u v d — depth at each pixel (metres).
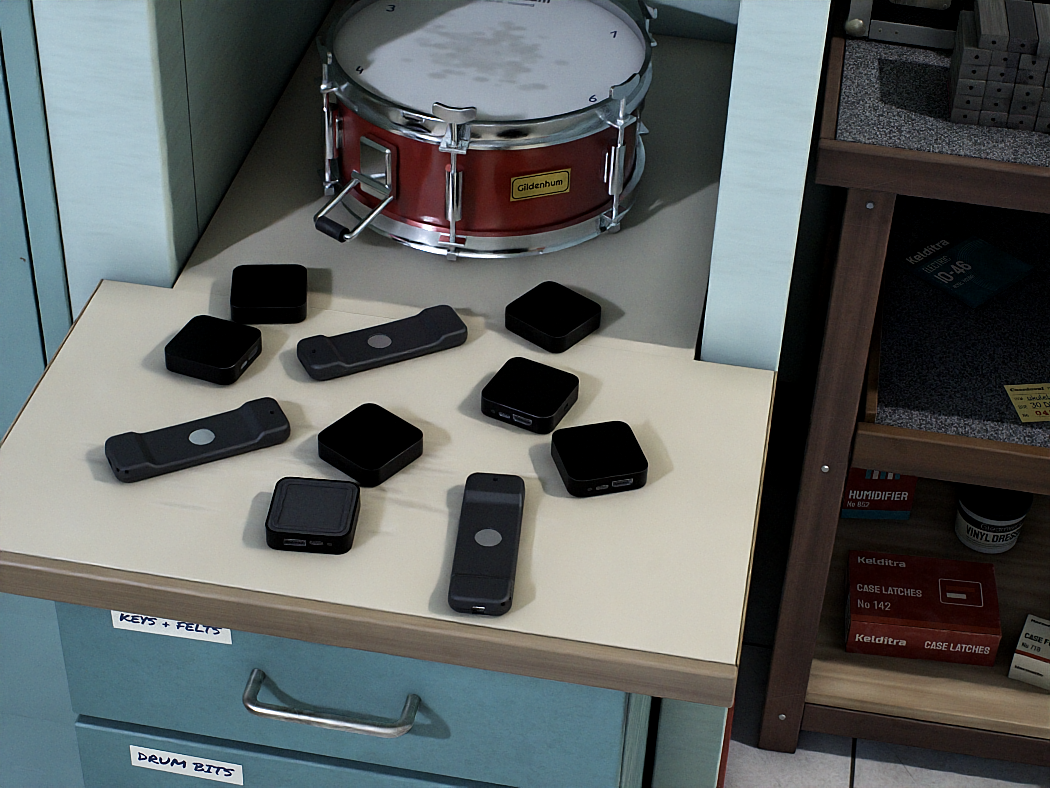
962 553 2.366
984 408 1.983
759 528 2.538
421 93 1.563
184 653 1.356
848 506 2.397
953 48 1.819
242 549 1.308
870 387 1.970
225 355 1.444
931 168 1.736
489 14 1.672
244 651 1.344
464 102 1.554
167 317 1.508
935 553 2.364
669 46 1.880
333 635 1.274
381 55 1.609
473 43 1.631
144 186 1.498
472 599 1.259
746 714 2.284
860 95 1.819
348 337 1.480
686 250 1.606
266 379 1.452
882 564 2.273
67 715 1.898
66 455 1.377
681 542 1.329
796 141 1.373
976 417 1.971
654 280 1.571
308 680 1.350
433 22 1.658
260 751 1.411
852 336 1.871
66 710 1.894
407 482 1.367
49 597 1.301
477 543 1.307
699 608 1.280
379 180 1.568
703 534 1.336
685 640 1.256
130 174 1.493
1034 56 1.735
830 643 2.239
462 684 1.324
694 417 1.435
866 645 2.219
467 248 1.585
